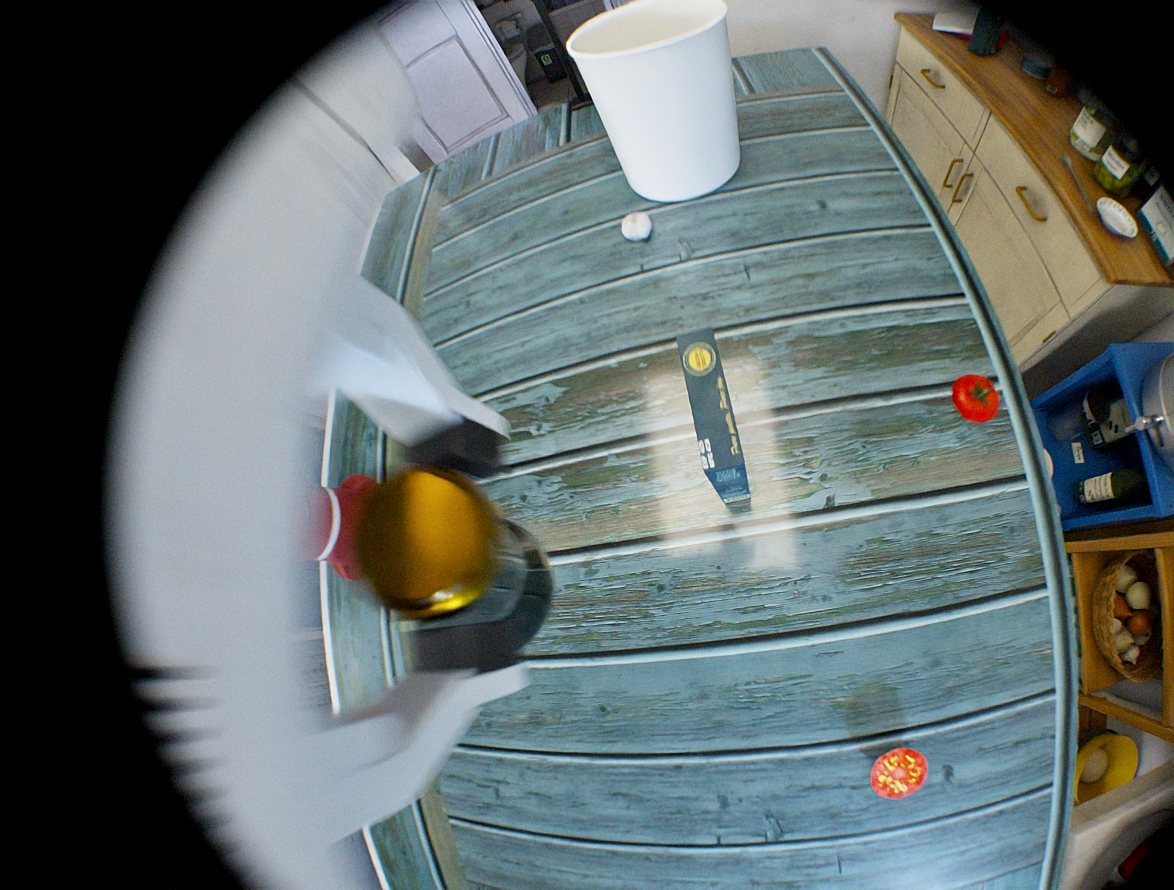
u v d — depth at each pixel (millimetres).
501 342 622
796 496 492
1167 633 474
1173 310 505
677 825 460
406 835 543
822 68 596
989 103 539
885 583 455
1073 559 788
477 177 734
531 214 662
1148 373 496
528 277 633
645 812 471
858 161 541
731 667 479
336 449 691
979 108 595
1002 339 461
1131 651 661
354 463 670
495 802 515
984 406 443
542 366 596
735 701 472
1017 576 419
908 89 817
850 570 466
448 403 70
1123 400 655
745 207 567
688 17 373
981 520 439
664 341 558
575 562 539
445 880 515
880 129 545
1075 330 653
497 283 648
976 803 384
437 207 747
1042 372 892
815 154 559
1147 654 650
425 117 1534
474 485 70
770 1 668
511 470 580
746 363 529
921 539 453
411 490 63
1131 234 416
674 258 577
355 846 1205
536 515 561
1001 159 620
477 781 525
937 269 490
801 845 424
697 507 515
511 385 603
